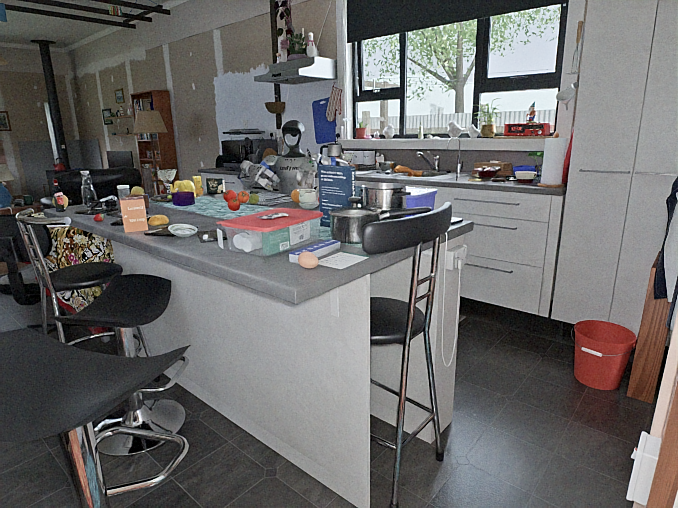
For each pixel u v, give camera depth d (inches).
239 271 43.23
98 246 95.43
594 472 62.42
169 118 230.16
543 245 96.43
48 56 285.36
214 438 71.49
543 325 110.41
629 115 81.86
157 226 65.46
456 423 74.04
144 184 93.28
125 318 64.14
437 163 130.40
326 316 53.07
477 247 107.05
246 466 65.27
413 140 136.83
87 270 79.63
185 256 49.65
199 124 216.51
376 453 67.48
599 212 88.96
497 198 101.00
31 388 33.12
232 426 74.42
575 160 89.78
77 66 300.85
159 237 58.25
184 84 217.59
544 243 96.19
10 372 34.70
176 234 56.96
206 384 78.91
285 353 60.45
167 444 70.20
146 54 235.67
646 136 80.83
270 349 62.67
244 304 64.57
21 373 34.89
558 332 106.39
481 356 95.95
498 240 103.09
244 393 70.48
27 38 272.53
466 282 111.19
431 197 112.45
